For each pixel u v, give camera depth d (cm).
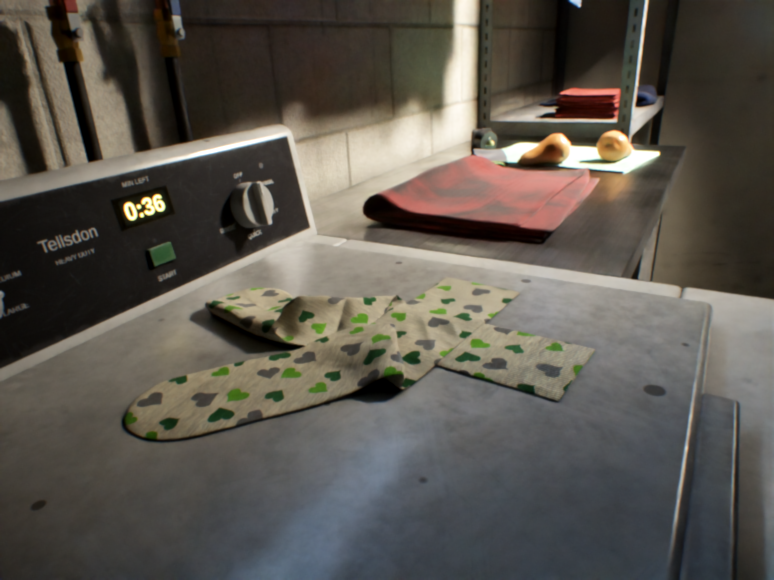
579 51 238.9
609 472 31.6
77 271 53.9
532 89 219.3
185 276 64.4
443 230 87.3
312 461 33.8
